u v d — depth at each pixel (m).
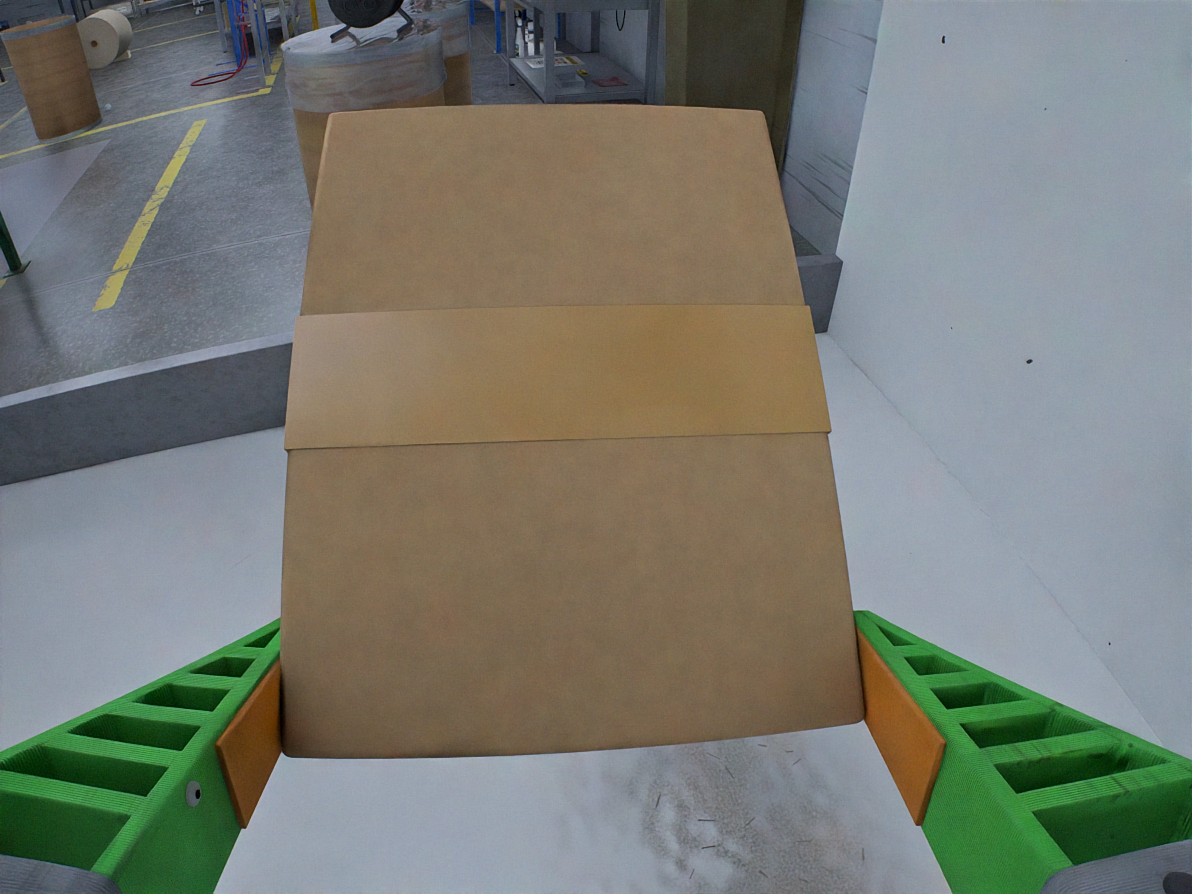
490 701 0.104
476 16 6.895
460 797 0.324
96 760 0.075
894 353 0.534
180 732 0.084
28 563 0.411
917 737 0.090
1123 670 0.359
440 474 0.114
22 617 0.379
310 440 0.113
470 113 0.136
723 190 0.135
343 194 0.128
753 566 0.113
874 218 0.521
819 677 0.109
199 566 0.419
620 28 4.460
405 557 0.109
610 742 0.103
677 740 0.104
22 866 0.055
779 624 0.111
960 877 0.076
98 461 0.482
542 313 0.123
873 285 0.542
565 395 0.119
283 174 3.529
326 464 0.112
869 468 0.495
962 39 0.385
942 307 0.471
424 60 2.223
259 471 0.483
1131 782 0.070
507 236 0.128
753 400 0.122
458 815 0.317
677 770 0.337
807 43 2.595
